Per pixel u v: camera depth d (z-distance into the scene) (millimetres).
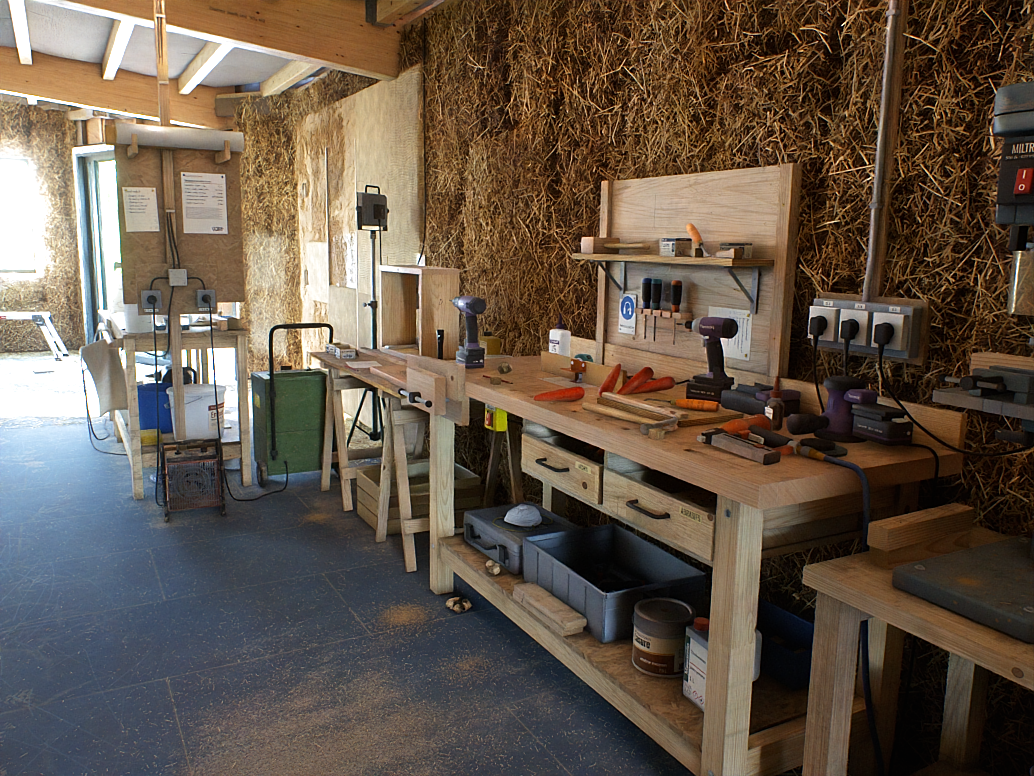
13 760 2151
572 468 2269
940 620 1410
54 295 9398
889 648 2033
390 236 5119
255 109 7275
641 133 2944
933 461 1872
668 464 1864
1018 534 1845
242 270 4364
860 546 2226
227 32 4376
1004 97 1369
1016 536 1720
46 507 4146
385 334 4461
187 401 4412
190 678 2566
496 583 2756
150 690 2494
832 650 1617
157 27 3950
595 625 2380
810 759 1684
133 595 3150
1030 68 1773
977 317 1906
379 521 3712
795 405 2258
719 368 2426
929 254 2003
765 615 2419
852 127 2164
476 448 4290
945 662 2035
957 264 1952
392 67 4820
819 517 1857
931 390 2067
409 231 4837
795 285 2383
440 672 2629
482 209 4146
